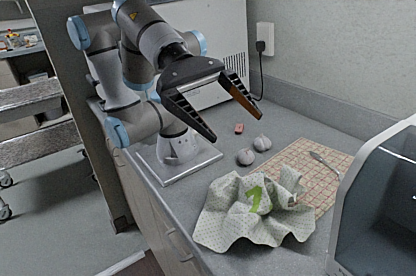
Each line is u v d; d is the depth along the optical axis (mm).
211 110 1151
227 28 1032
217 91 1113
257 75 1174
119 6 459
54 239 1829
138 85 543
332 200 667
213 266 559
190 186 767
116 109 684
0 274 1676
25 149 2106
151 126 733
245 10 1046
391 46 717
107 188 1677
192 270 801
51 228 1914
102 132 1535
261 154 857
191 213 684
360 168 407
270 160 821
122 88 689
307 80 987
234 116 1085
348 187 411
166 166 829
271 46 1050
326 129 938
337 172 731
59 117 3162
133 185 1228
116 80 679
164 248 1108
